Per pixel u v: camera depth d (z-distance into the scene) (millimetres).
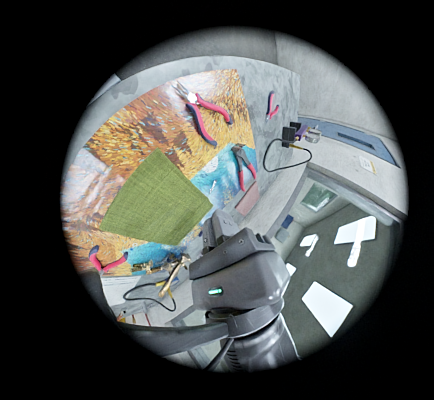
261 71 98
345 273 698
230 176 240
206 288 51
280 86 157
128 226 95
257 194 436
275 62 560
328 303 558
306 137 267
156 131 78
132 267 118
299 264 2549
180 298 321
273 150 346
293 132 284
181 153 123
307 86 681
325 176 500
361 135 465
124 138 53
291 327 662
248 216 500
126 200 82
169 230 171
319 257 1758
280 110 229
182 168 138
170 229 172
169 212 152
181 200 163
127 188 77
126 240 99
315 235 2833
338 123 748
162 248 178
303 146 664
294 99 246
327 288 819
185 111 88
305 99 900
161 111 67
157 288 227
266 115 202
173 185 137
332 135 631
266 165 368
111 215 67
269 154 338
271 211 470
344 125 678
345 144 501
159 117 70
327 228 2258
